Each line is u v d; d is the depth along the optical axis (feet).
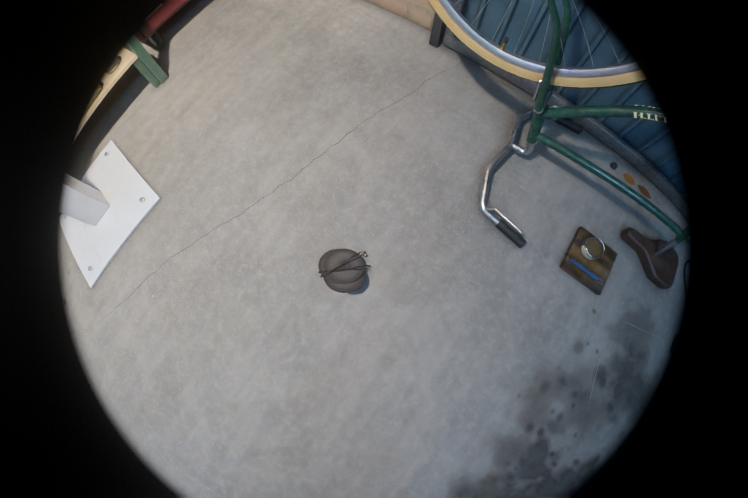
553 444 2.410
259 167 3.065
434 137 3.107
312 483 2.386
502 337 2.646
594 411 2.459
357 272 2.686
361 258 2.798
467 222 2.894
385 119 3.165
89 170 3.091
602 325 2.641
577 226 2.866
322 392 2.569
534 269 2.779
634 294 2.696
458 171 3.016
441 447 2.443
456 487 2.356
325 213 2.939
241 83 3.324
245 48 3.454
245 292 2.777
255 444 2.466
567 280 2.748
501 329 2.662
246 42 3.478
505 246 2.834
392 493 2.358
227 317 2.727
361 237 2.878
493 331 2.660
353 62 3.351
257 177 3.040
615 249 2.805
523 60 2.006
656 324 2.615
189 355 2.648
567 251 2.798
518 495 2.310
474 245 2.841
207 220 2.946
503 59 2.089
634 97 2.396
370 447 2.456
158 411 2.524
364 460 2.430
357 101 3.223
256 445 2.464
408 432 2.480
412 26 3.476
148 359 2.638
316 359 2.634
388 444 2.459
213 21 3.608
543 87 1.954
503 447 2.425
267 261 2.841
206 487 2.357
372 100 3.223
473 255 2.820
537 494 2.300
